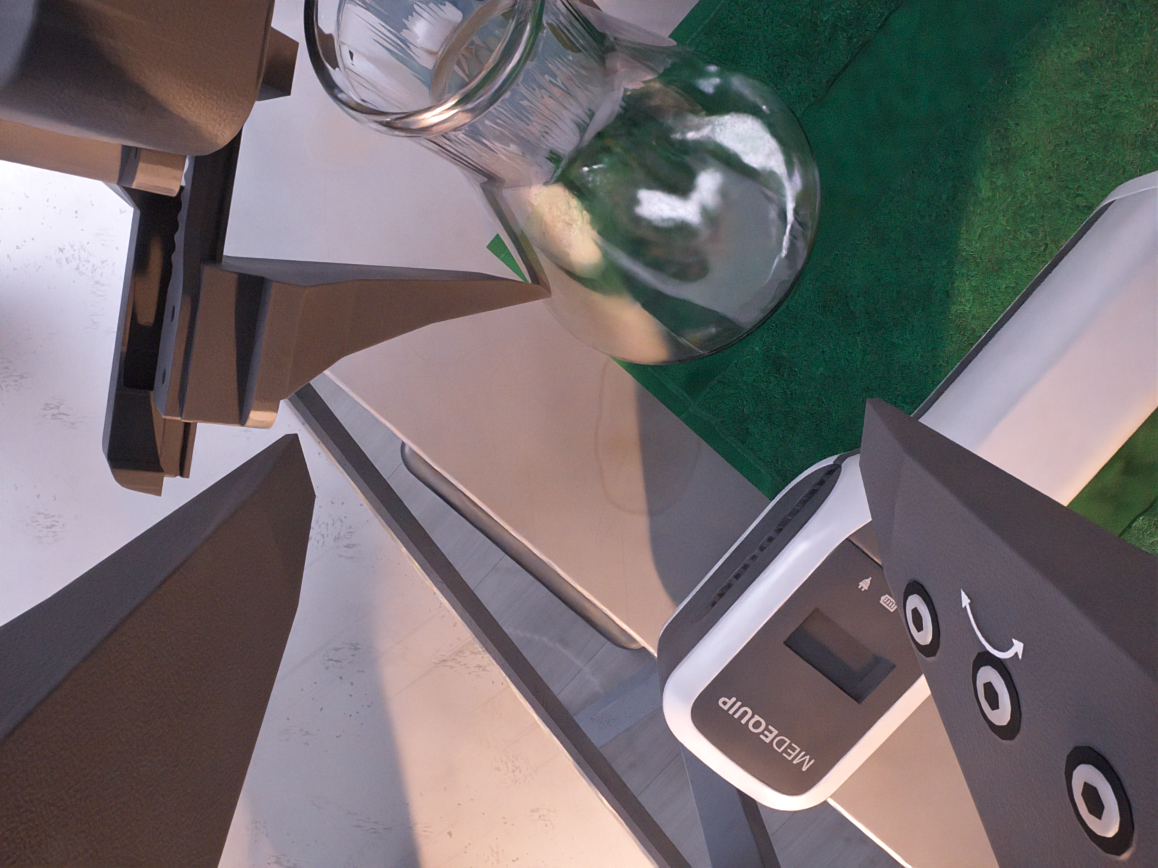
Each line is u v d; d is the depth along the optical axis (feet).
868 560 0.878
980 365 0.882
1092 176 1.007
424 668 1.317
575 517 1.076
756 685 0.908
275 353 0.560
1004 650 0.273
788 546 0.898
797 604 0.890
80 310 1.242
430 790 1.345
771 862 2.133
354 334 0.635
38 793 0.230
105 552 1.291
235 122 0.328
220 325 0.558
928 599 0.319
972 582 0.287
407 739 1.333
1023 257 1.020
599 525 1.078
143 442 0.612
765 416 1.044
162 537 0.306
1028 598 0.256
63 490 1.278
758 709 0.912
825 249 1.018
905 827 1.135
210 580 0.306
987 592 0.279
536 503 1.074
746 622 0.901
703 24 0.983
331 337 0.609
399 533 1.316
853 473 0.896
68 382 1.257
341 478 1.277
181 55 0.299
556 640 4.044
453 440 1.063
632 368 1.036
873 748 0.925
